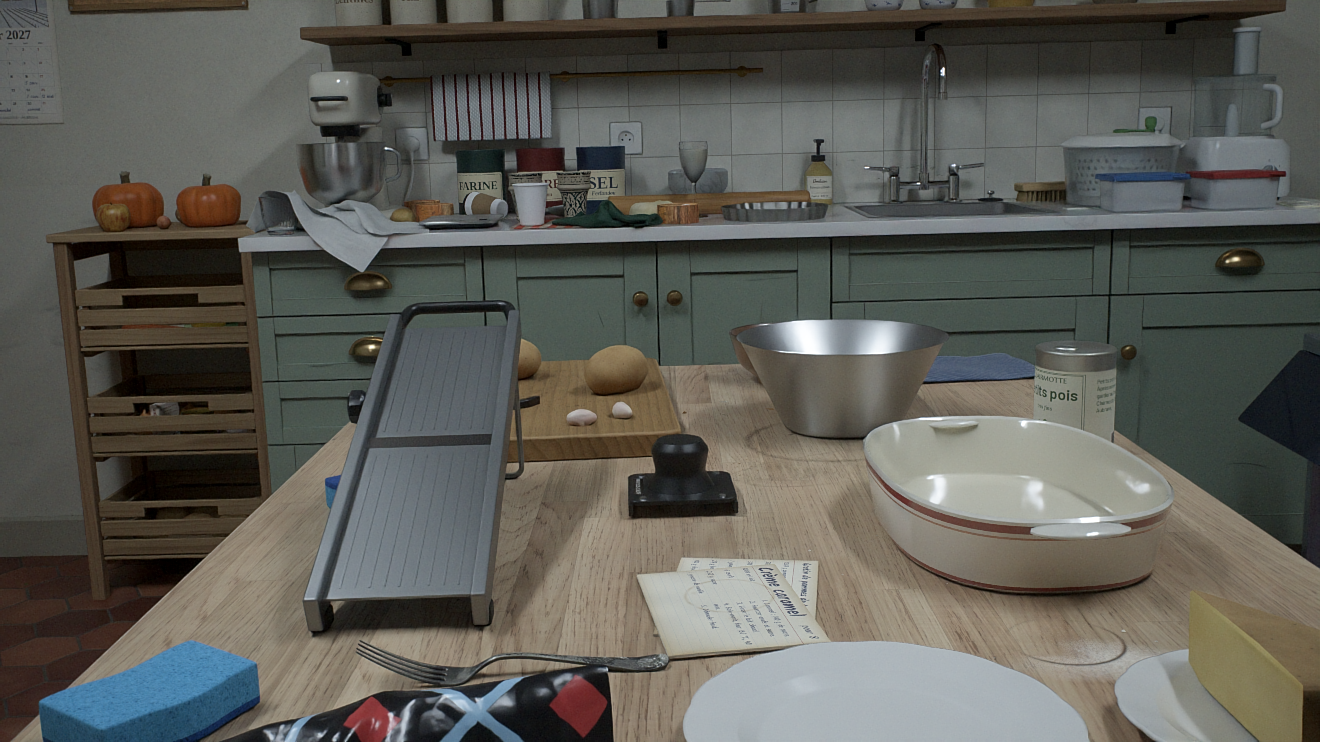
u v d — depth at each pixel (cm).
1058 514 103.1
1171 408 276.0
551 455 126.8
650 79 319.7
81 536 342.2
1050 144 321.9
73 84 321.7
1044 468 112.4
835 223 264.7
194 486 340.6
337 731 48.1
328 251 264.1
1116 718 69.8
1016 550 86.6
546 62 319.2
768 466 122.9
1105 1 304.6
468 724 49.2
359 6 304.6
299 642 83.4
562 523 106.9
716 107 320.9
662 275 270.8
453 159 323.7
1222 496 279.5
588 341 274.4
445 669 78.1
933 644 80.3
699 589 89.8
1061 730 65.0
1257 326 272.6
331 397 277.0
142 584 319.1
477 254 270.3
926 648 75.0
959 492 109.9
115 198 300.0
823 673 73.3
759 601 87.3
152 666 73.4
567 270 270.8
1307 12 316.1
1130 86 319.1
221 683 71.2
